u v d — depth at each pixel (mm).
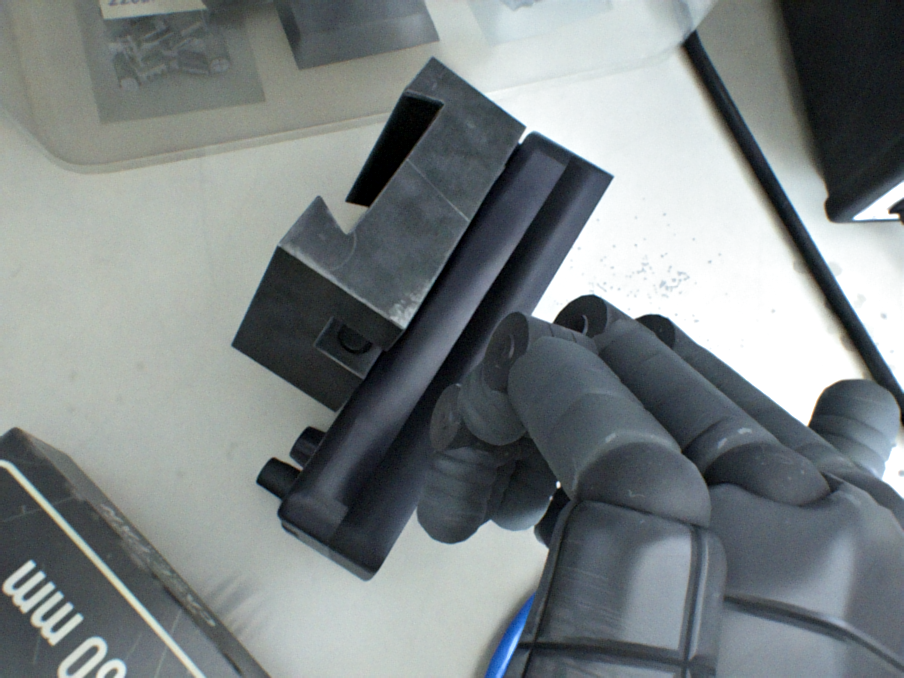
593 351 125
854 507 97
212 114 291
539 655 87
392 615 242
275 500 249
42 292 262
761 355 287
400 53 311
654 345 125
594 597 85
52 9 297
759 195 310
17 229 268
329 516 191
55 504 203
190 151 285
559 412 105
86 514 203
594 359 117
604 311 135
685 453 108
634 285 290
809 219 309
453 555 250
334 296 180
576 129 310
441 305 213
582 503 92
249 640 235
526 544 254
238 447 253
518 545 254
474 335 211
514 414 126
